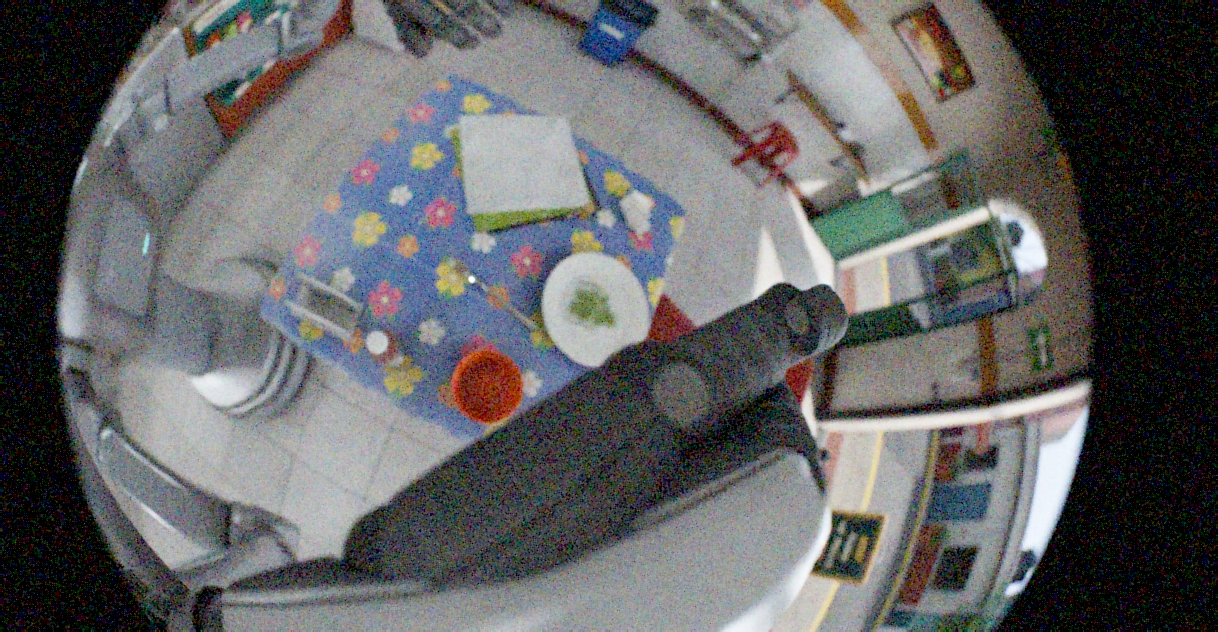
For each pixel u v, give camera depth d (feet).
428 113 2.020
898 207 5.670
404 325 1.772
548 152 2.307
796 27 4.014
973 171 3.060
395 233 1.827
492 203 2.079
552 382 2.041
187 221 2.582
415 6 0.646
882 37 2.825
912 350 5.011
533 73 5.480
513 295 2.045
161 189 1.792
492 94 2.243
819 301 0.311
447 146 2.038
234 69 0.833
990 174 2.845
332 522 3.088
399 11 0.682
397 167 1.884
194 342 1.857
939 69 2.245
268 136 3.364
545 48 5.757
